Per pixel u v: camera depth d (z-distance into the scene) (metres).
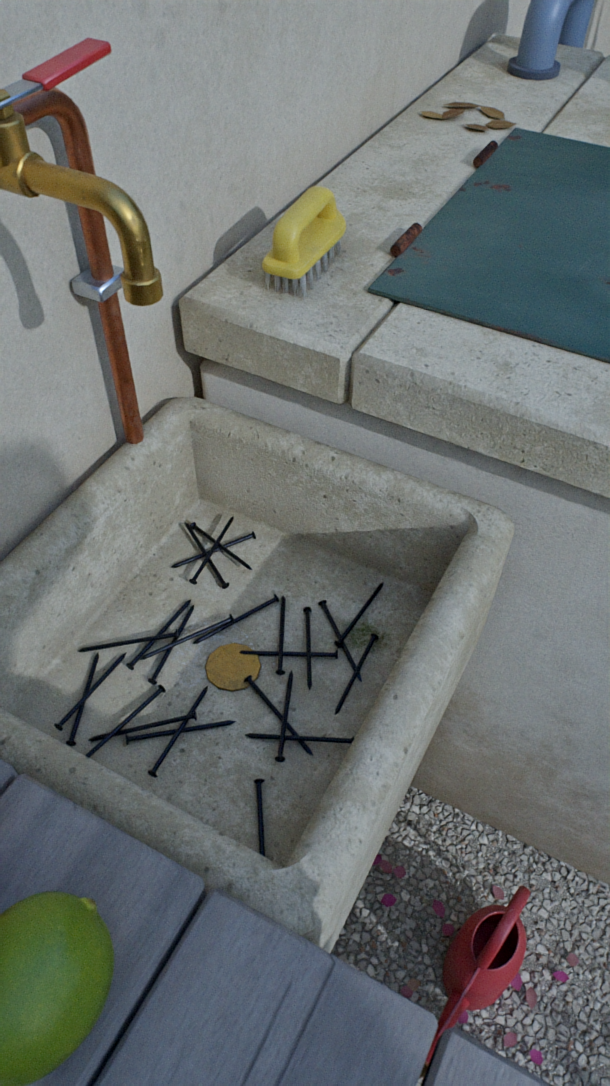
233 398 0.893
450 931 1.172
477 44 1.361
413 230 0.874
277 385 0.860
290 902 0.511
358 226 0.909
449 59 1.270
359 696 0.760
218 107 0.772
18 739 0.585
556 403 0.697
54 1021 0.292
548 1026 1.101
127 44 0.634
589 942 1.174
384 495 0.776
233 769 0.709
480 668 1.008
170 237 0.780
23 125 0.455
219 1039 0.332
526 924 1.190
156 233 0.758
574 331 0.761
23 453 0.704
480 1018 1.106
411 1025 0.336
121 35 0.625
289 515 0.871
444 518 0.756
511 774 1.143
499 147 1.044
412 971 1.145
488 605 0.792
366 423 0.826
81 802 0.558
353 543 0.849
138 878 0.375
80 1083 0.323
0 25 0.526
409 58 1.131
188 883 0.374
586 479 0.706
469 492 0.813
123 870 0.378
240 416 0.836
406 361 0.736
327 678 0.773
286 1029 0.335
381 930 1.182
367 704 0.755
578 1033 1.096
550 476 0.724
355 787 0.563
